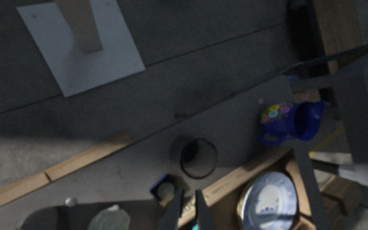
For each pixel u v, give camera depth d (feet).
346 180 5.793
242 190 1.545
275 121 1.371
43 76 2.900
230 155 1.502
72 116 3.073
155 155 1.246
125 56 3.369
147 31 3.565
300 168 1.868
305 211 1.656
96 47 3.027
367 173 2.001
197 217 0.403
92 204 1.091
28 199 0.967
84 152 3.059
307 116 1.424
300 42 5.419
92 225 0.966
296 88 2.349
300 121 1.502
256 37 4.712
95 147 3.127
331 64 4.769
